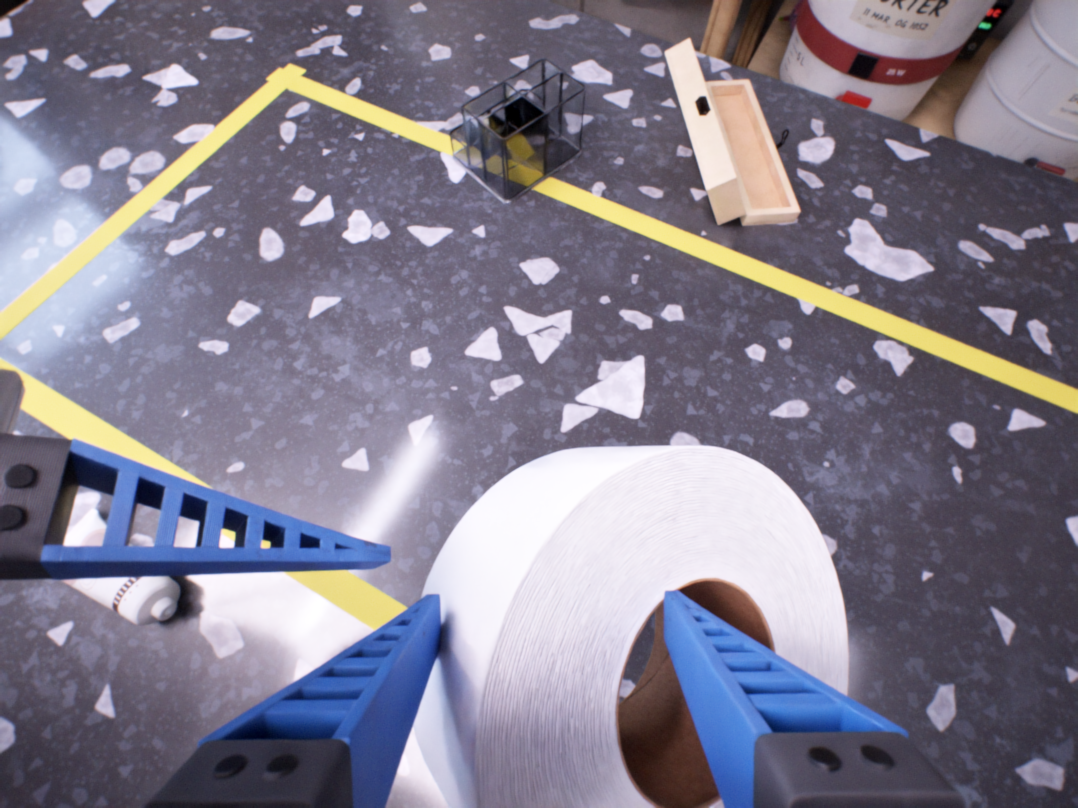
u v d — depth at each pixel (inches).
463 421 18.99
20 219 22.35
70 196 22.93
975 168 24.85
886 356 20.50
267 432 18.66
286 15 28.50
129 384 19.31
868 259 22.46
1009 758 15.09
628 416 19.22
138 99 25.54
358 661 4.38
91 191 23.07
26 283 21.02
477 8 29.13
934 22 35.81
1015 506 18.14
